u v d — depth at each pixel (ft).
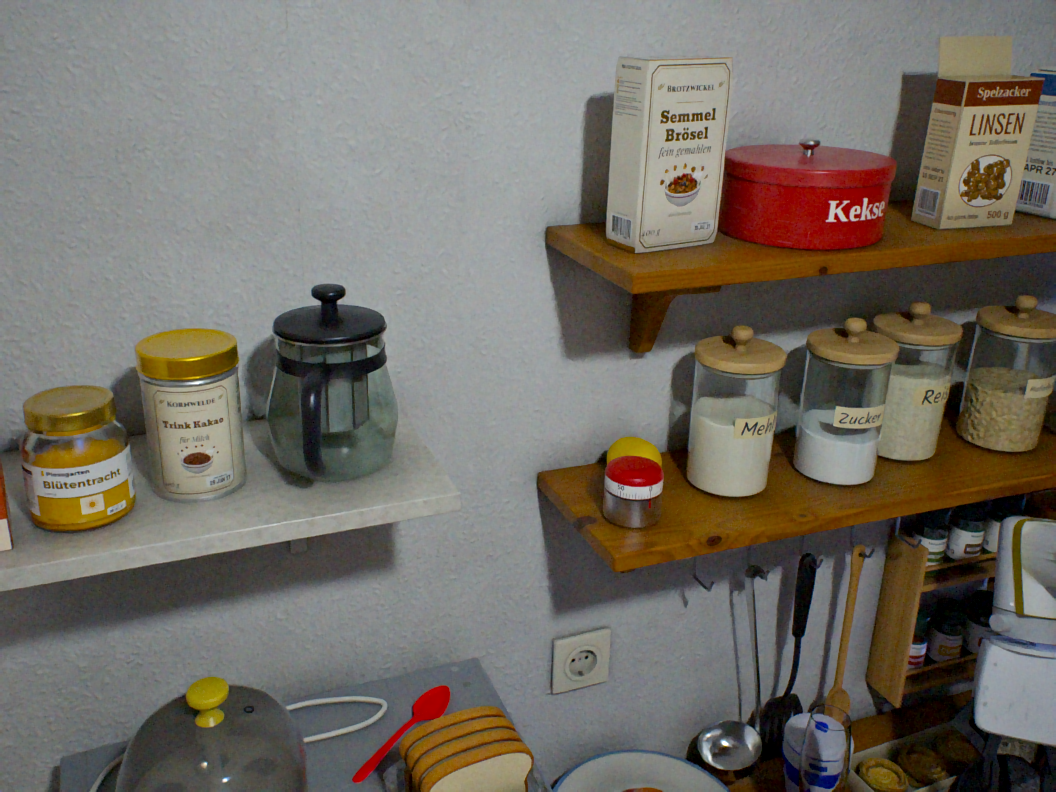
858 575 4.425
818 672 4.902
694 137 3.138
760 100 3.682
